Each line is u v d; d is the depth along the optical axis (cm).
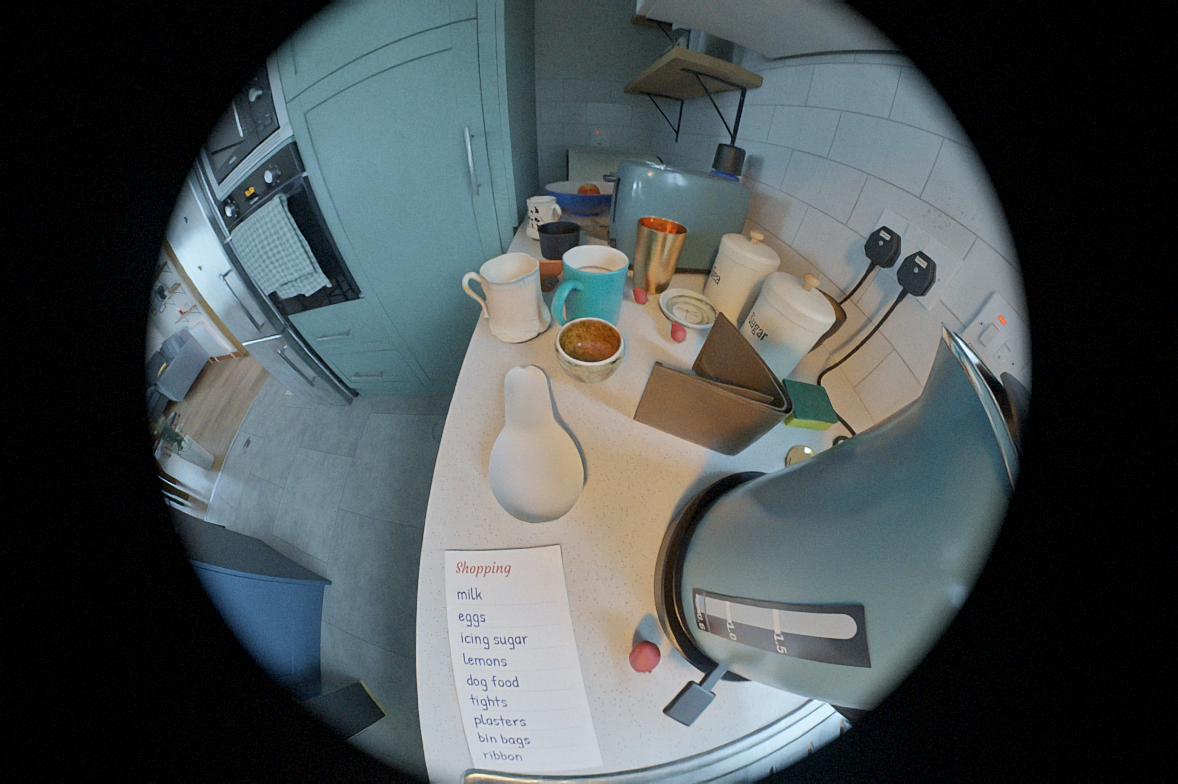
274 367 80.2
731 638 6.8
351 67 17.5
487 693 8.2
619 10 38.4
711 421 19.3
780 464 21.0
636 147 86.7
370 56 17.6
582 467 20.1
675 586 13.3
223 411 90.2
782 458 21.5
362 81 21.8
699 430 20.9
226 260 31.2
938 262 11.1
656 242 31.1
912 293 15.0
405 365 99.8
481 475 20.2
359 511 81.4
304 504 74.3
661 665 10.4
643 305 37.5
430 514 17.3
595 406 25.5
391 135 35.2
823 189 27.3
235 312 47.9
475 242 63.1
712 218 36.2
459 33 20.8
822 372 28.7
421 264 65.3
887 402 21.3
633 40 49.1
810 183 29.6
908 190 12.4
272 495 69.6
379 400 123.6
